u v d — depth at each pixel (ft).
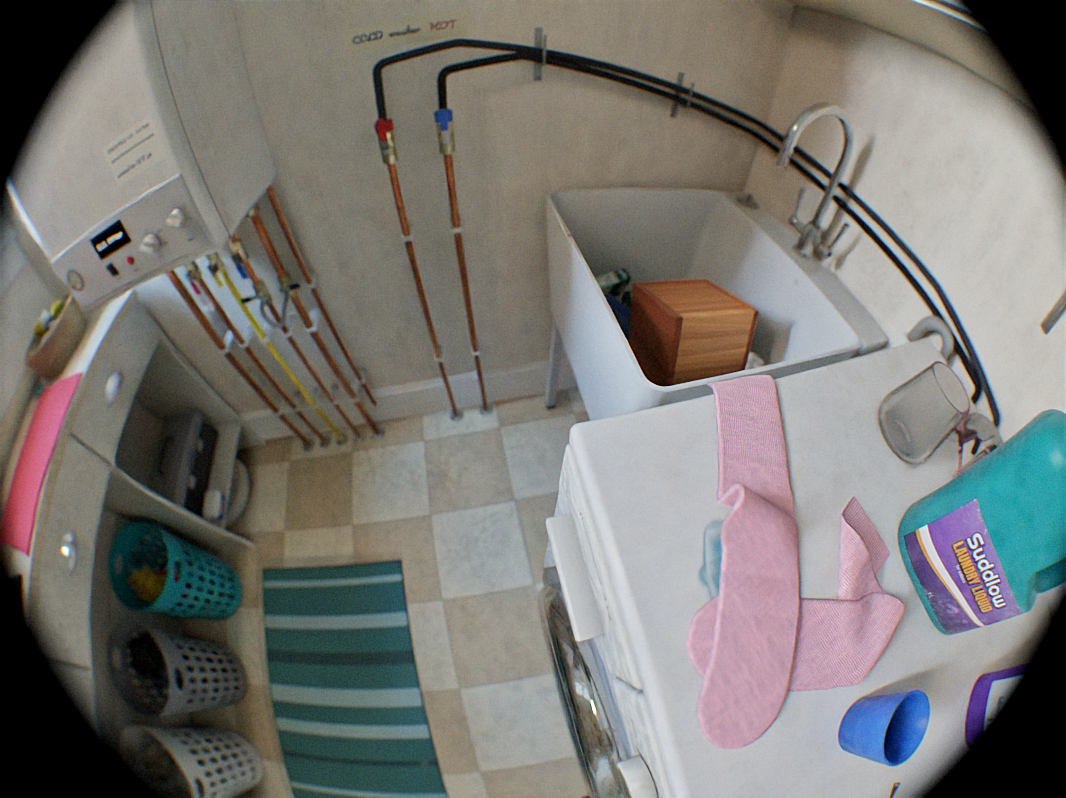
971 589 0.437
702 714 0.563
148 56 0.519
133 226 1.039
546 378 4.748
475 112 2.120
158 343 2.509
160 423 3.409
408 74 1.781
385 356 3.832
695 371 2.279
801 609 0.690
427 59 1.731
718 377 1.566
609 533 0.859
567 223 2.828
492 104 2.098
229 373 3.336
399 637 3.089
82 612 0.820
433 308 3.481
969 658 0.421
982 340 1.106
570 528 1.178
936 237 1.296
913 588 0.659
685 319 2.053
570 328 2.719
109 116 0.581
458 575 3.563
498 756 2.386
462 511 4.001
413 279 3.152
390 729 2.452
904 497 0.853
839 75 1.496
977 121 0.677
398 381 4.211
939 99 0.859
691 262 3.398
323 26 1.325
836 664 0.575
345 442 4.436
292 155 1.952
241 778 1.384
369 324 3.423
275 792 1.613
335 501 3.964
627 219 2.902
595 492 0.925
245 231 2.248
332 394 3.865
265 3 1.026
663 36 1.805
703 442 1.008
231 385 3.484
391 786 2.021
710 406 1.082
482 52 1.777
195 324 2.695
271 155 1.842
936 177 1.144
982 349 1.113
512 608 3.375
